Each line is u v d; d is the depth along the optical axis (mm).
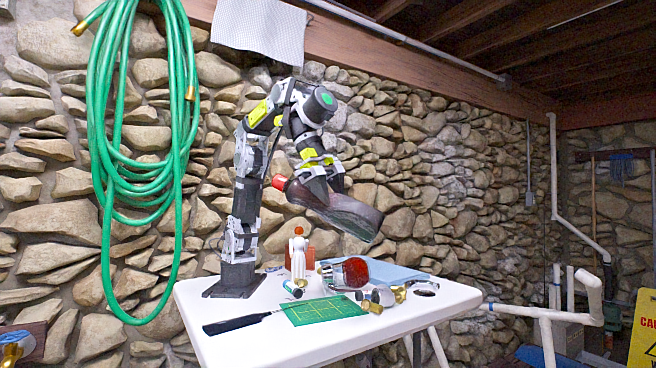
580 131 2954
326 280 834
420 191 1845
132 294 1054
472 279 2124
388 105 1788
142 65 1052
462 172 2095
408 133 1832
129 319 904
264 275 958
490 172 2283
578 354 2150
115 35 885
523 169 2604
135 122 1087
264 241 1344
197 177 1163
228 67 1225
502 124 2475
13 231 879
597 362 2114
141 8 1084
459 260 2097
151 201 1031
